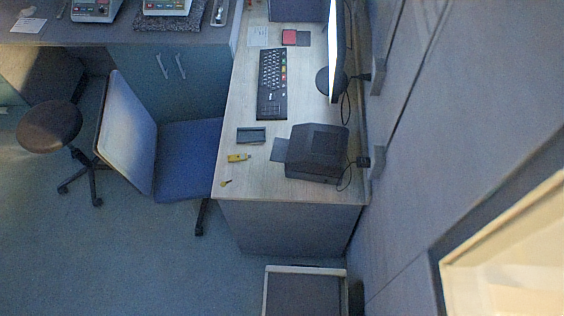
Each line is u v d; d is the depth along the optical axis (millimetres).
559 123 360
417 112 805
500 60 472
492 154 484
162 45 1644
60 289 1934
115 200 2200
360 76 1173
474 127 537
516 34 438
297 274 1285
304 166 1268
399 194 929
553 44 372
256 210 1439
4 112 2172
